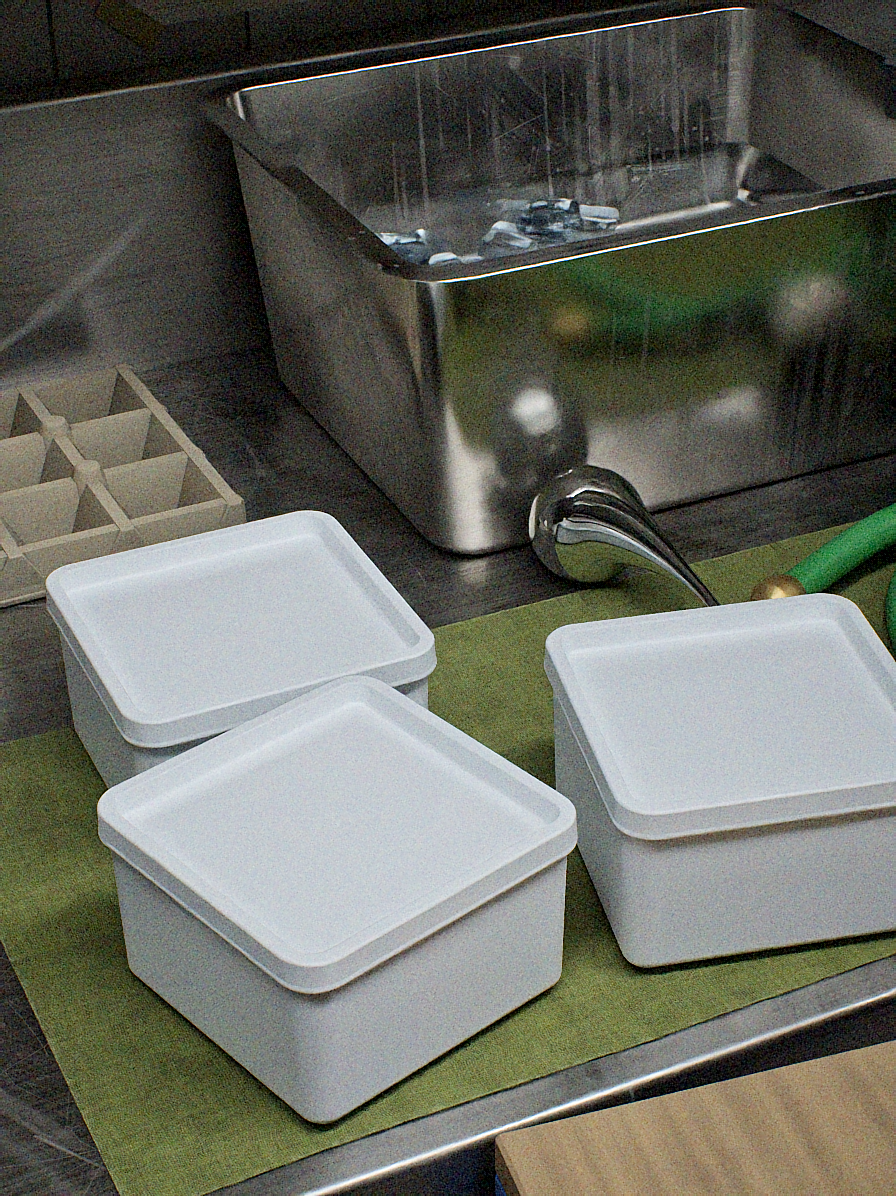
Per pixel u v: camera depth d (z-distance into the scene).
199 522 1.016
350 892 0.715
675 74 1.203
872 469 1.085
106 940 0.800
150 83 1.117
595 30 1.174
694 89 1.211
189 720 0.789
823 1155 0.698
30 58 1.115
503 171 1.182
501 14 1.199
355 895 0.714
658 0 1.216
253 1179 0.704
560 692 0.805
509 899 0.729
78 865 0.837
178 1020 0.764
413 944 0.699
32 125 1.100
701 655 0.827
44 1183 0.704
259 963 0.690
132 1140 0.718
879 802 0.751
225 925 0.698
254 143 1.043
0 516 1.019
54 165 1.114
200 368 1.190
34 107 1.096
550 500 0.976
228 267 1.180
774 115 1.204
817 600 0.843
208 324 1.191
